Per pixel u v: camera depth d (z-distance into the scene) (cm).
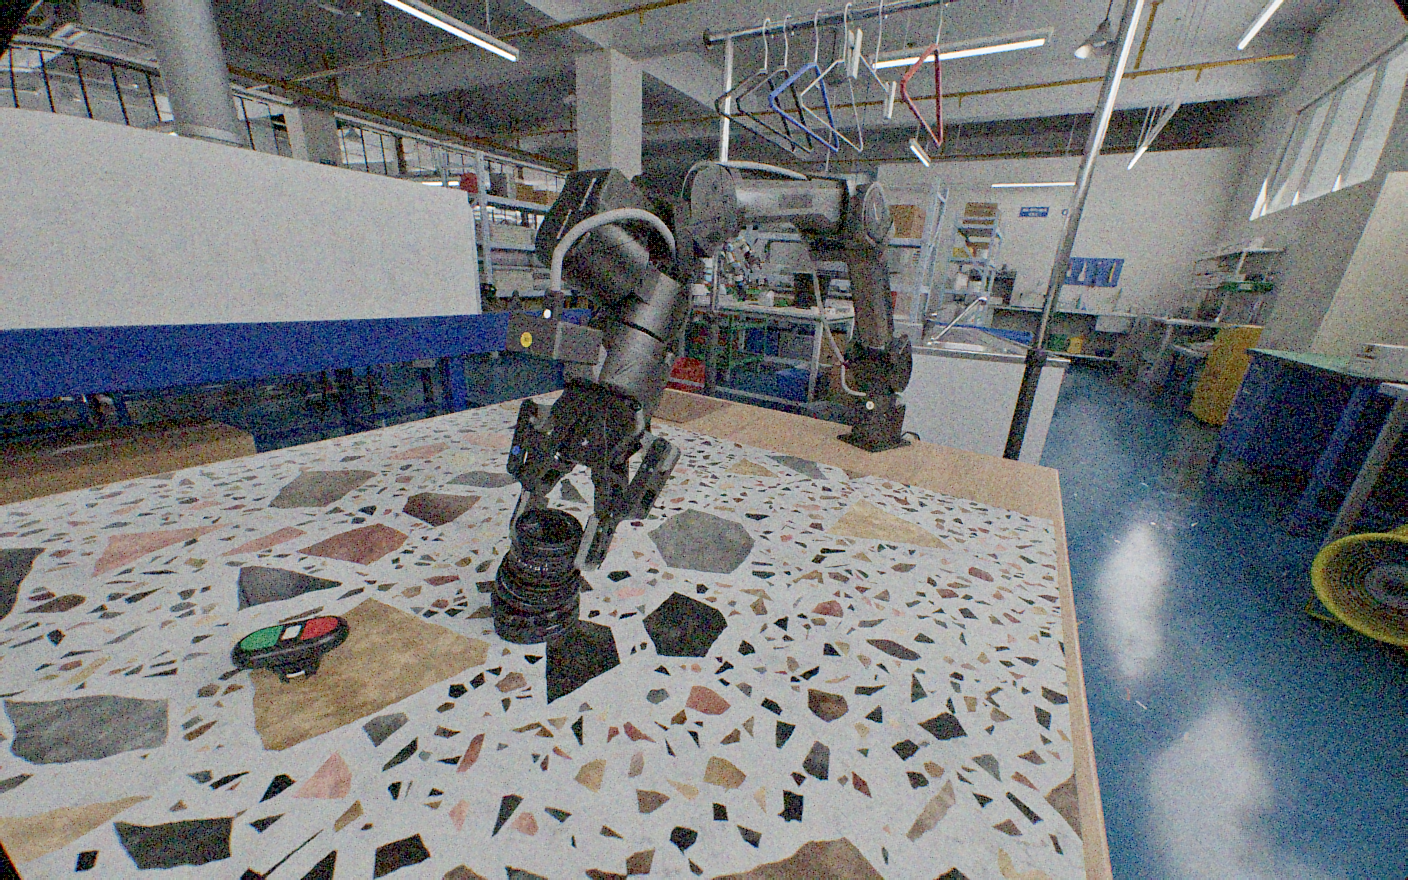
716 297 138.1
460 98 1044.6
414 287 192.8
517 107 1123.0
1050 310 100.5
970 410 198.3
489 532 50.4
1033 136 1059.2
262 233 153.3
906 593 45.1
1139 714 142.3
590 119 666.1
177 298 141.8
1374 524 246.6
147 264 136.2
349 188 169.0
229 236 147.7
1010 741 31.0
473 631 37.0
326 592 40.1
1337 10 556.1
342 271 172.1
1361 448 301.6
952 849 24.9
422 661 34.0
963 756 29.8
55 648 33.6
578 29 593.3
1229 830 113.7
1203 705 147.4
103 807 24.7
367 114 1095.4
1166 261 779.7
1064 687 35.5
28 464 154.5
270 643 30.7
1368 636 185.0
